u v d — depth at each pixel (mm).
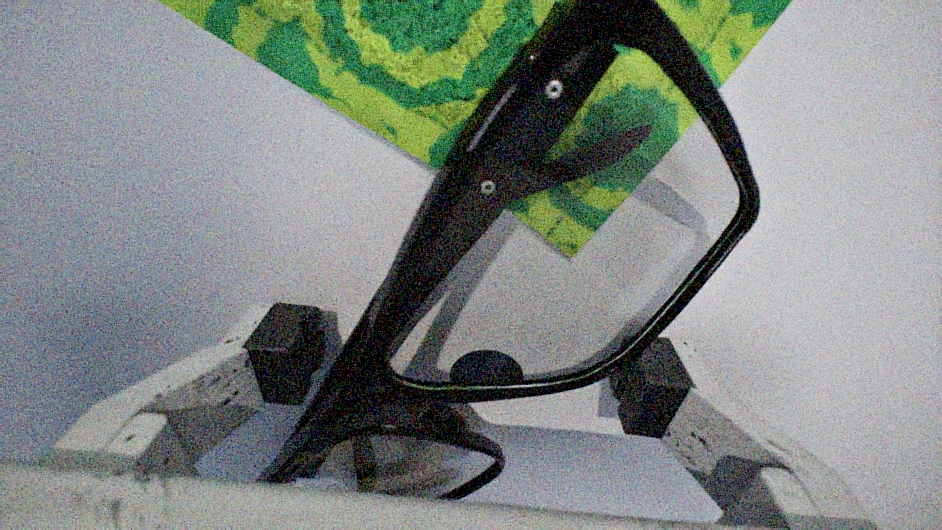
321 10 74
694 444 82
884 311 104
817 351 109
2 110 86
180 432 75
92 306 107
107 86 84
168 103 85
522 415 120
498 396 80
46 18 79
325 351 112
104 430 63
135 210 95
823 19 77
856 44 79
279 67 79
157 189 93
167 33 80
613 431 122
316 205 94
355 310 106
